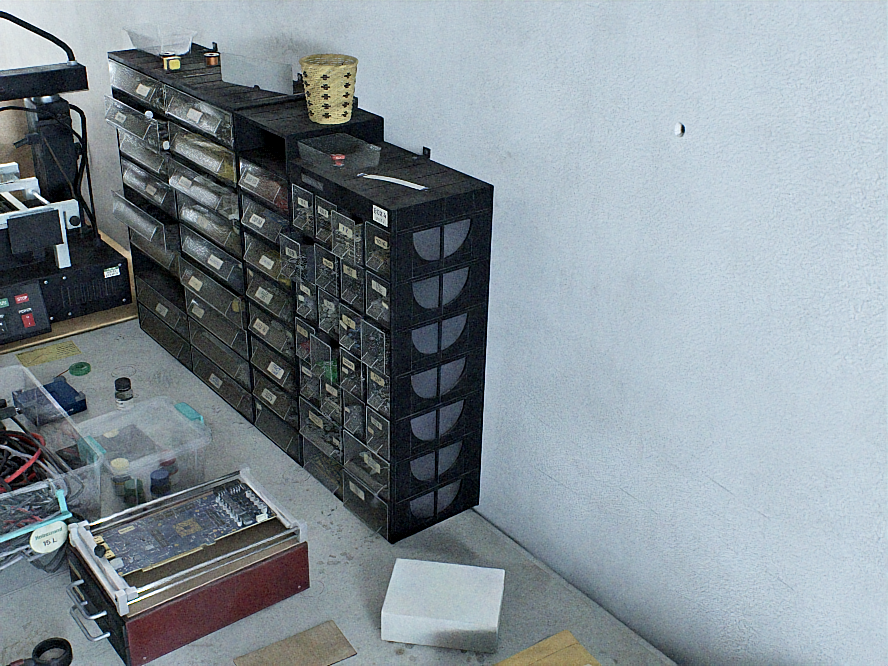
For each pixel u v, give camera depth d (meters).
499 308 1.574
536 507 1.632
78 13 2.600
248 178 1.698
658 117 1.237
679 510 1.383
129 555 1.439
